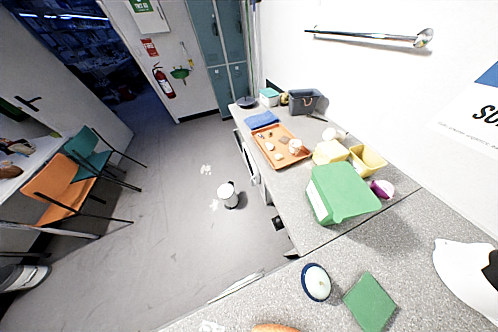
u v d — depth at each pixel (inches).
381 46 18.68
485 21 11.10
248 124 31.73
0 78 41.05
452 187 16.42
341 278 13.00
